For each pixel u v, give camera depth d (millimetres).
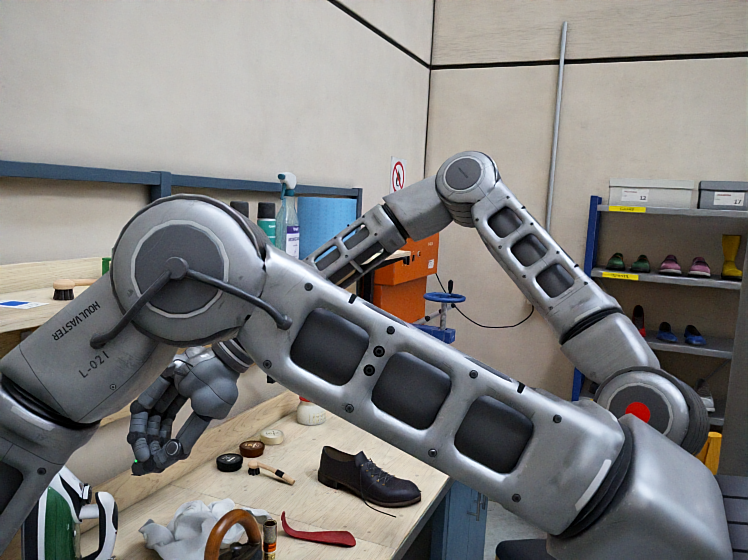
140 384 473
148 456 1105
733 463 626
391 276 2696
